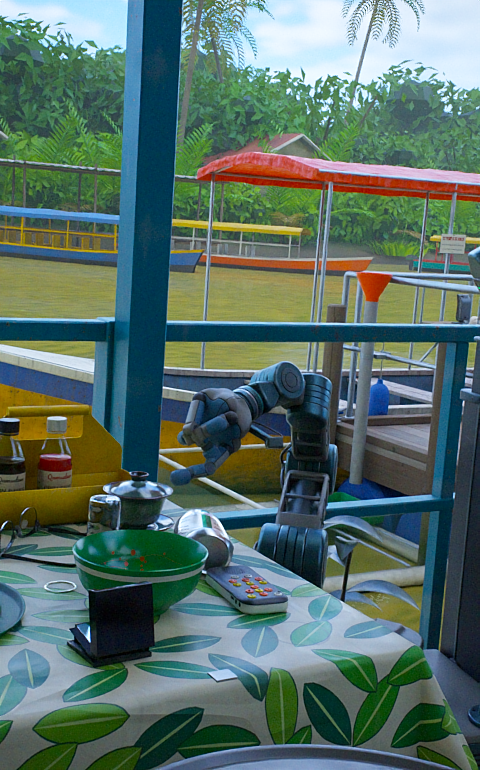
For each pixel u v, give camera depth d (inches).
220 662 44.40
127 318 83.54
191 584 48.31
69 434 250.71
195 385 312.91
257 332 93.23
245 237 1950.72
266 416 259.88
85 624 45.12
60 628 46.85
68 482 62.45
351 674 45.56
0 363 244.28
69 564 54.79
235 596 50.53
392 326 100.42
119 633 43.37
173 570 46.97
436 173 282.42
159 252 83.23
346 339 98.01
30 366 244.25
